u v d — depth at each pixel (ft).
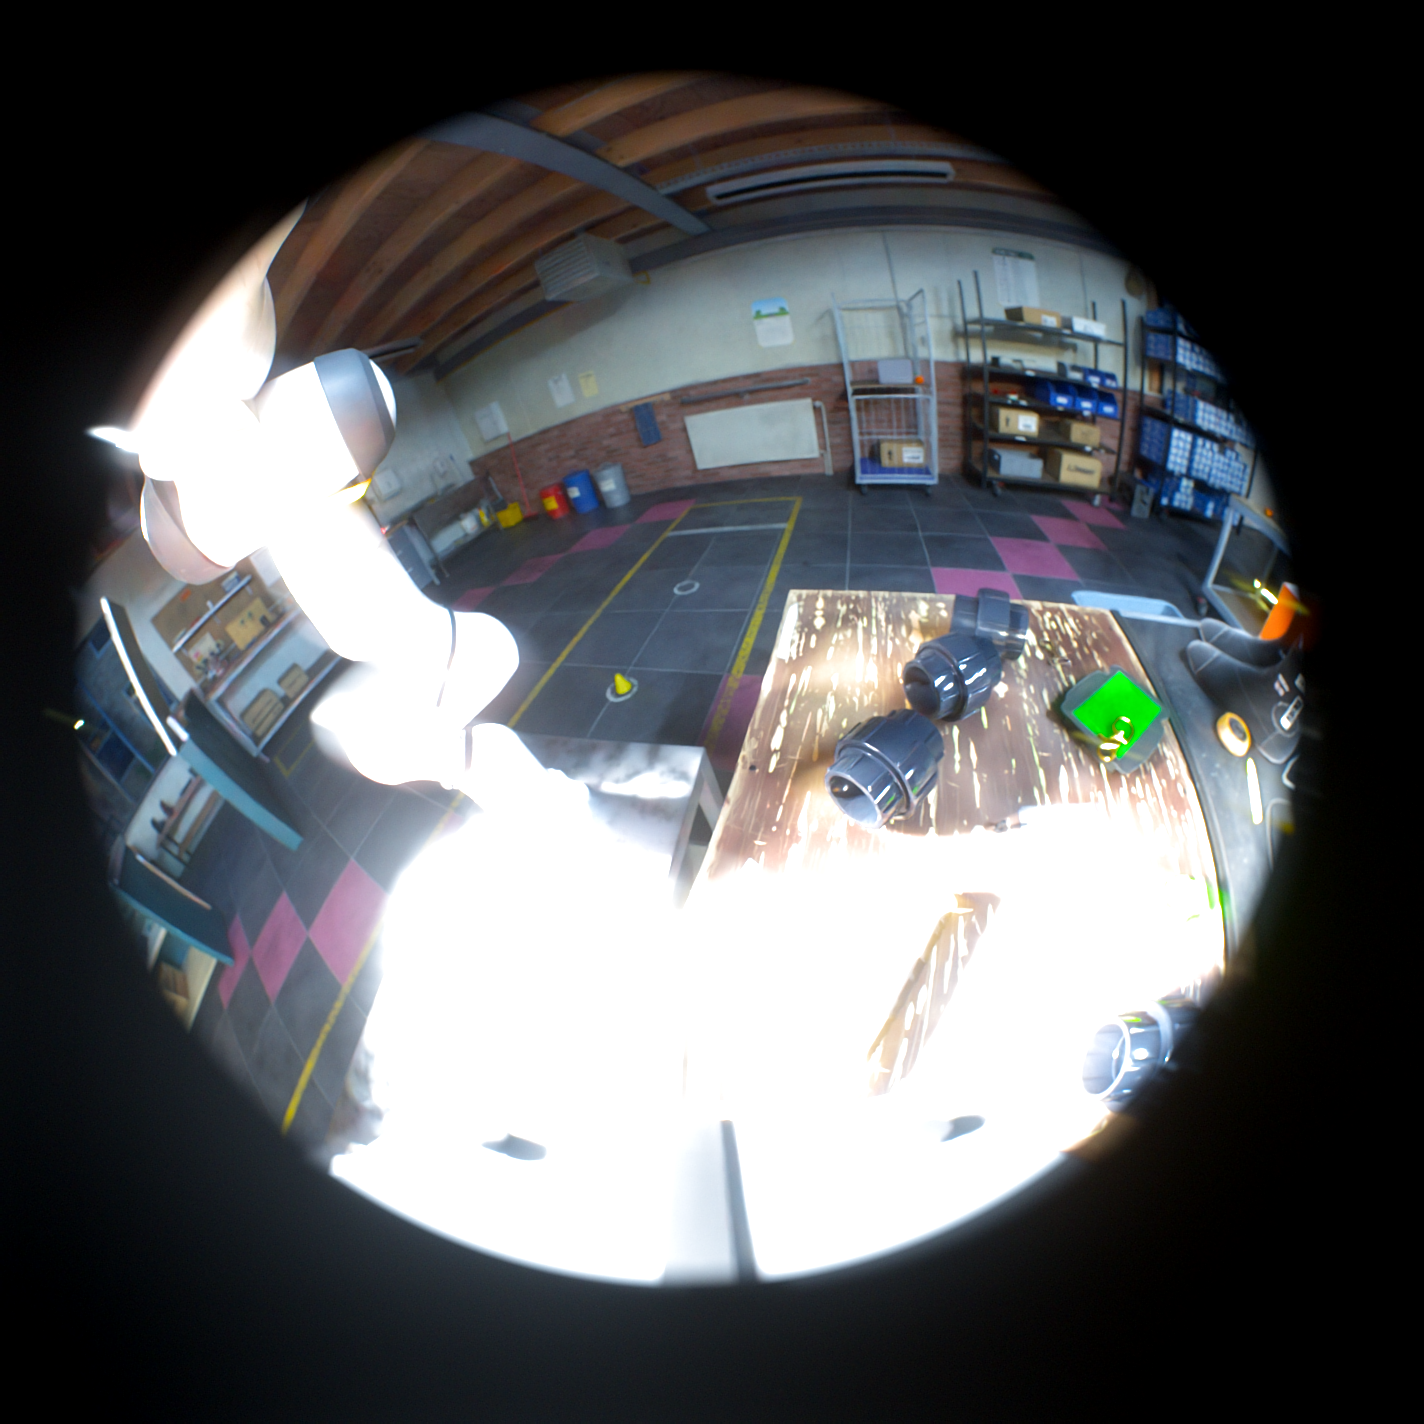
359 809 5.639
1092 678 1.269
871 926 1.019
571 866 1.921
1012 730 1.336
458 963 1.570
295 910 4.113
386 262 3.655
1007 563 6.224
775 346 9.814
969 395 7.959
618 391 12.458
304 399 0.450
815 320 8.779
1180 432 4.010
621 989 1.401
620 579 9.232
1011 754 1.266
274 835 4.762
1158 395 4.581
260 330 0.223
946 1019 0.728
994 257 4.992
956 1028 0.695
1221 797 0.668
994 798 1.173
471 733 1.457
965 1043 0.650
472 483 14.635
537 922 1.708
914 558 7.026
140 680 2.517
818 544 8.246
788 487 11.520
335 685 10.154
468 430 15.273
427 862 4.558
